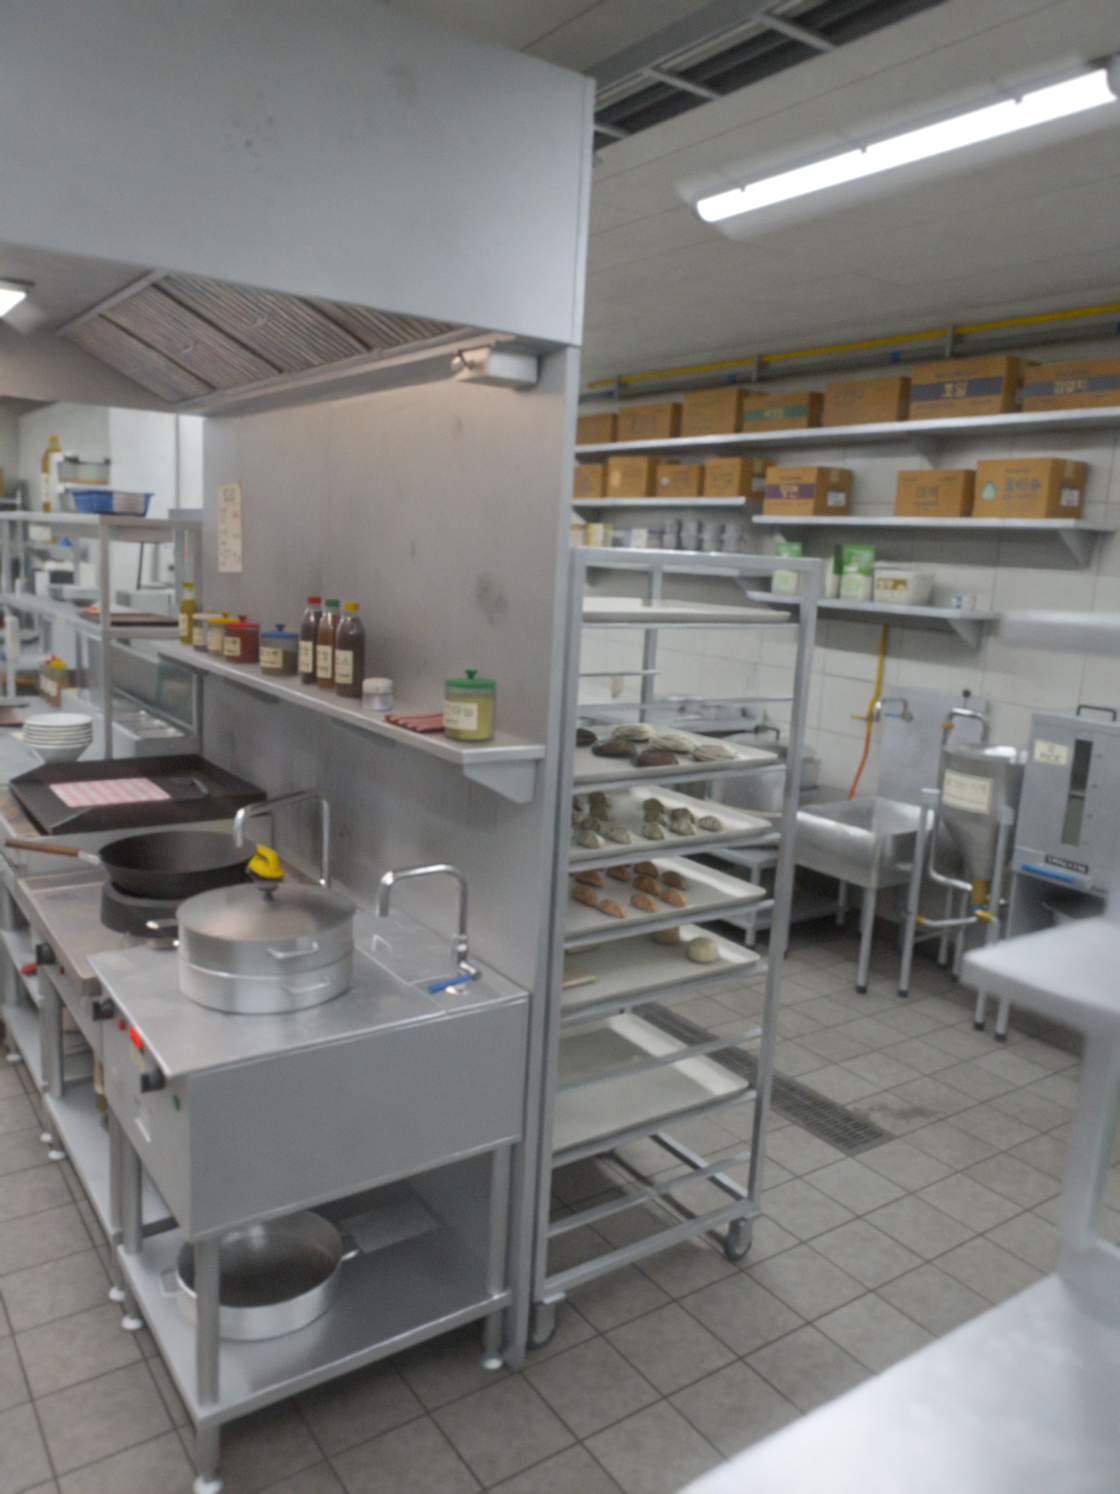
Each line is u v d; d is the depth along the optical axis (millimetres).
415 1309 2117
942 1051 3765
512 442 1997
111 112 1398
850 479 4780
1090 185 2844
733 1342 2317
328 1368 1963
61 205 1385
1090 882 3527
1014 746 4265
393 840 2491
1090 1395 1052
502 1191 2134
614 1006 2251
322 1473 1940
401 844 2460
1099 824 3503
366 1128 1904
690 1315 2395
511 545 2021
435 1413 2087
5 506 8170
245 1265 2208
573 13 2075
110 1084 2146
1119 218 3096
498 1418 2083
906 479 4297
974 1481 946
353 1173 1905
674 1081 2598
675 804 2683
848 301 4247
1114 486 3887
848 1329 2375
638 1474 1974
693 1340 2317
